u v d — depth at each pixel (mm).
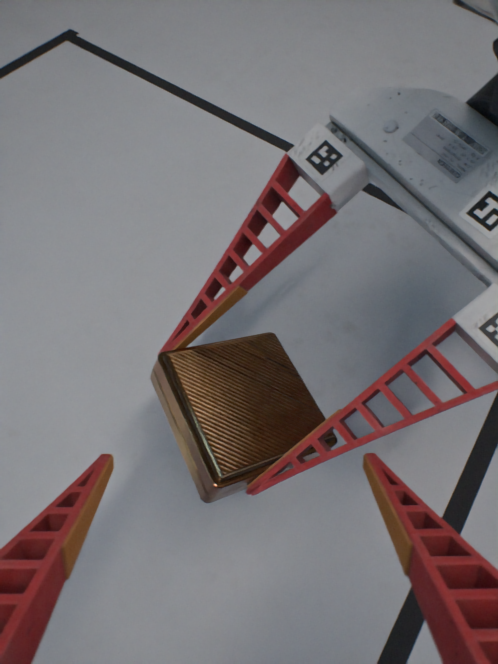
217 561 300
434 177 208
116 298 391
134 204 444
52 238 415
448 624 124
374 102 224
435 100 214
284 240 236
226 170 477
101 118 500
